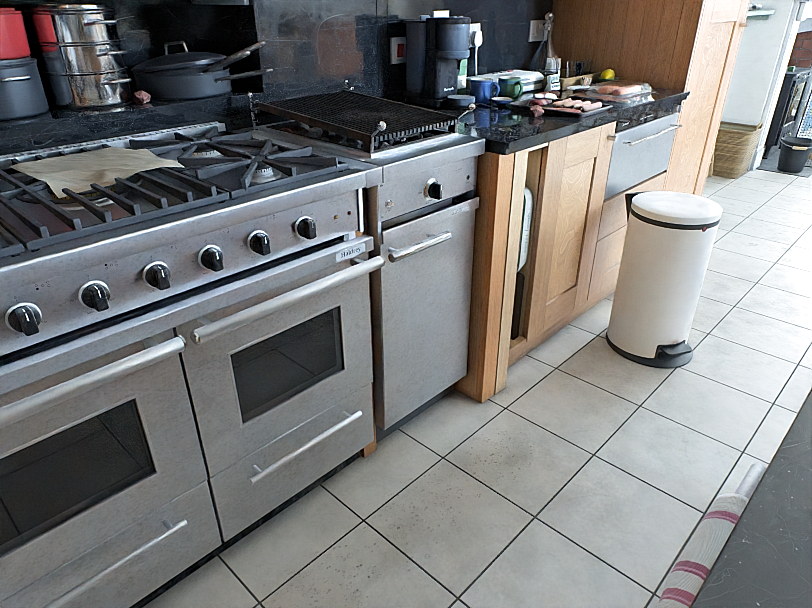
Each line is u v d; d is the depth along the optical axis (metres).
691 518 1.565
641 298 2.139
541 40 2.665
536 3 2.558
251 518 1.412
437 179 1.526
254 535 1.522
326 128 1.476
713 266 3.013
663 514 1.577
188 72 1.608
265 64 1.709
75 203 1.117
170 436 1.153
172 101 1.593
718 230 3.471
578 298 2.308
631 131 2.151
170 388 1.116
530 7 2.536
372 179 1.323
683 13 2.299
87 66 1.449
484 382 1.968
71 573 1.098
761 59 4.316
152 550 1.222
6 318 0.877
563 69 2.698
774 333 2.416
